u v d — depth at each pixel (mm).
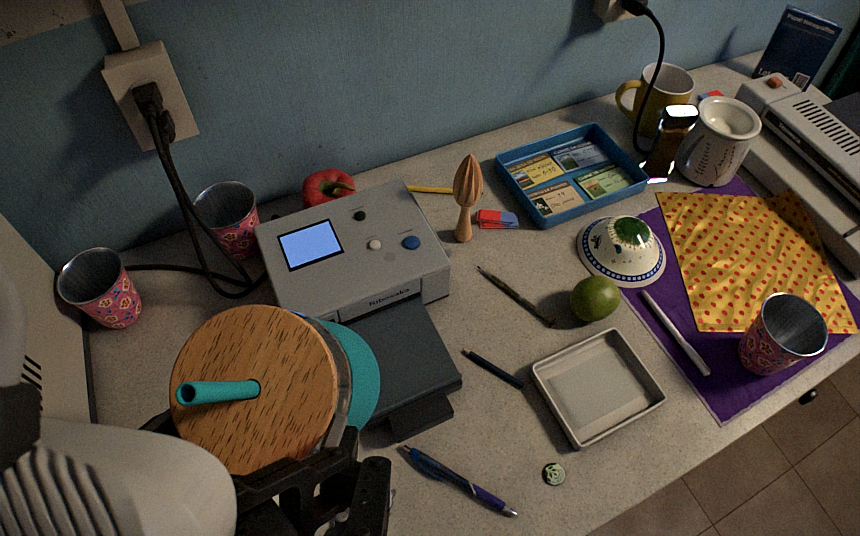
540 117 921
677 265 732
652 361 645
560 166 841
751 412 604
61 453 76
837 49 1240
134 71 523
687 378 631
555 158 851
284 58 632
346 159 805
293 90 672
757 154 814
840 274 726
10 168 566
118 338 654
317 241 641
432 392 585
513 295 696
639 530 1199
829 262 739
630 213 790
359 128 770
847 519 1190
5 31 460
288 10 588
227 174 726
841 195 764
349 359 291
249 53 606
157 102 529
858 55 1241
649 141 888
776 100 838
